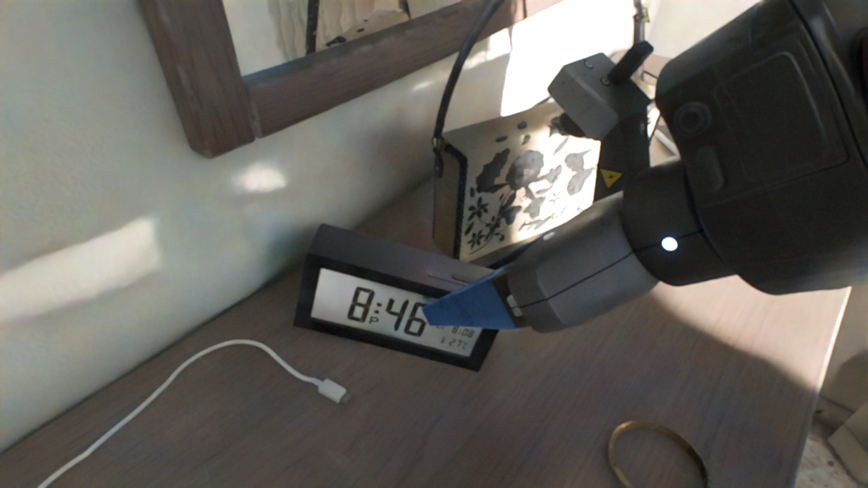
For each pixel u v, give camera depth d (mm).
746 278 199
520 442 403
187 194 426
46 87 327
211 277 482
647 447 406
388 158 617
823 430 1411
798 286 195
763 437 419
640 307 518
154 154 392
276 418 412
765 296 537
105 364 439
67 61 330
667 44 1200
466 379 444
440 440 401
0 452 409
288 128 478
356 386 435
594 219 234
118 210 390
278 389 432
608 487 381
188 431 404
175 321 473
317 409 419
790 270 188
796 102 171
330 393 422
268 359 454
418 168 678
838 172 164
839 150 163
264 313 494
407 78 583
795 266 185
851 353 1302
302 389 432
